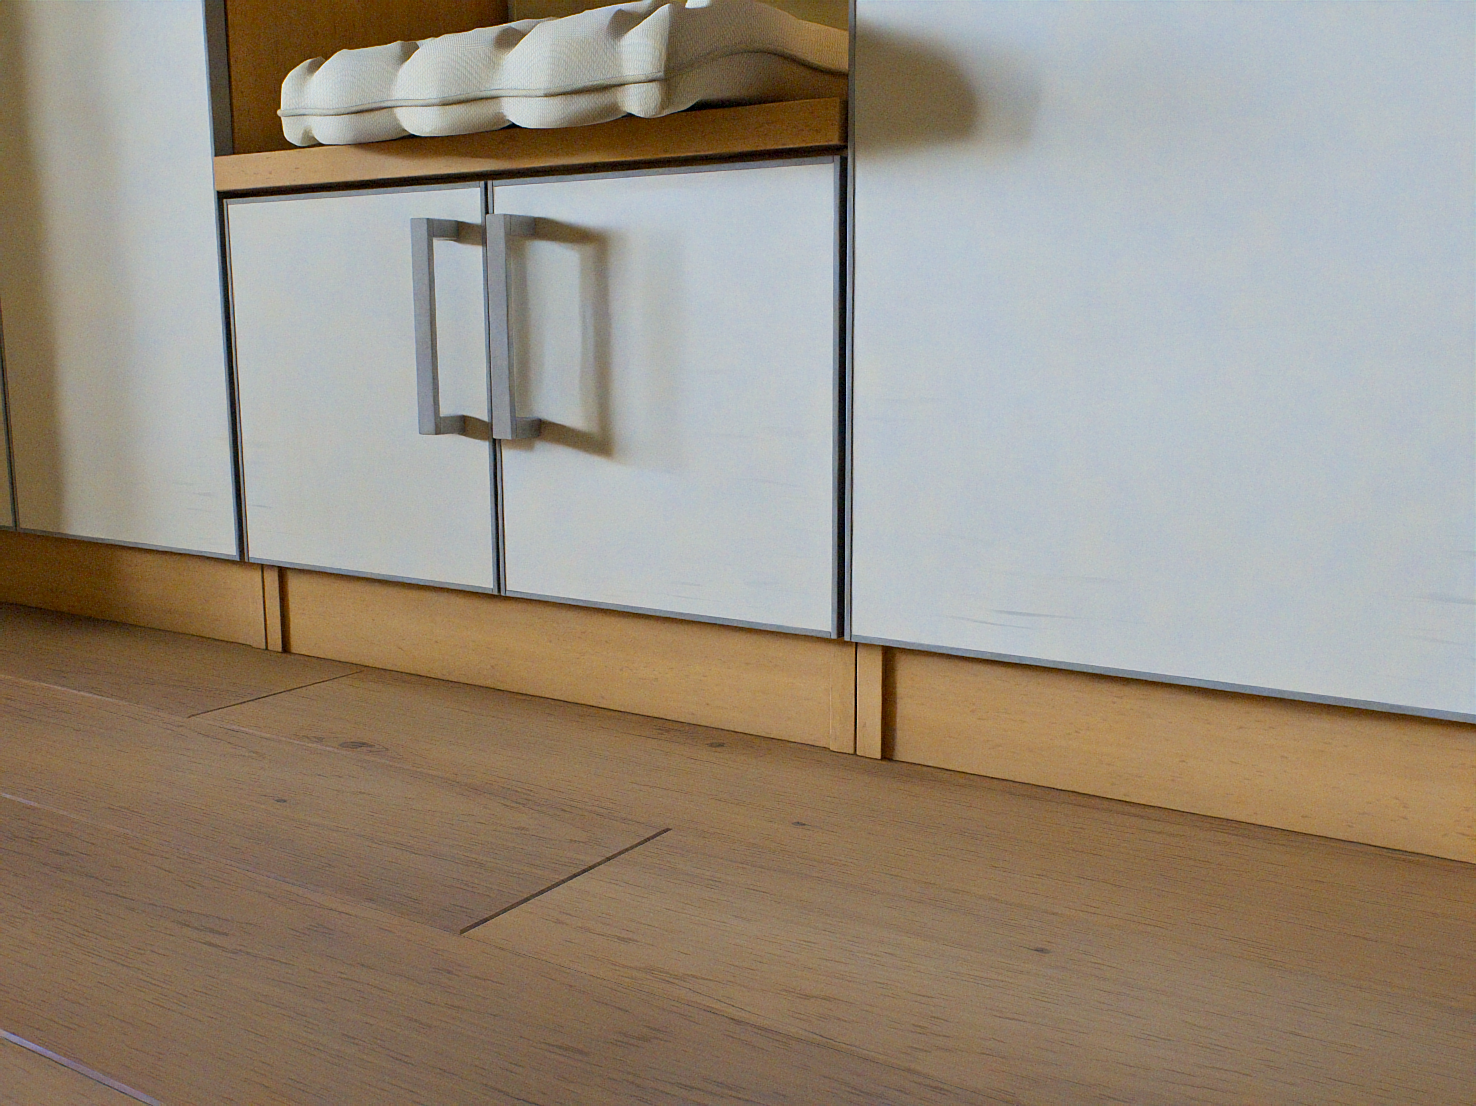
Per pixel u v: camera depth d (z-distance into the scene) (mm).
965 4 847
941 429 892
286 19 1266
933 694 947
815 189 917
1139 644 842
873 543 929
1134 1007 622
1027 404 860
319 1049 589
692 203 969
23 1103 549
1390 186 739
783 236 934
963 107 857
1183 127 790
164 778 938
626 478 1030
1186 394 808
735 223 952
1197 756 857
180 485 1305
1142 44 796
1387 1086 558
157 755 988
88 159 1313
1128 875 768
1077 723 895
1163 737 867
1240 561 805
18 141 1366
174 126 1243
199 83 1218
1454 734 780
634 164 1014
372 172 1115
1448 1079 563
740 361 965
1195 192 791
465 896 744
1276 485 789
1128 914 718
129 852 808
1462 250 725
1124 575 842
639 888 754
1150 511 828
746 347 961
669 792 905
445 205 1088
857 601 941
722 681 1038
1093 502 846
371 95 1023
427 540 1146
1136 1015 615
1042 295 846
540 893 749
